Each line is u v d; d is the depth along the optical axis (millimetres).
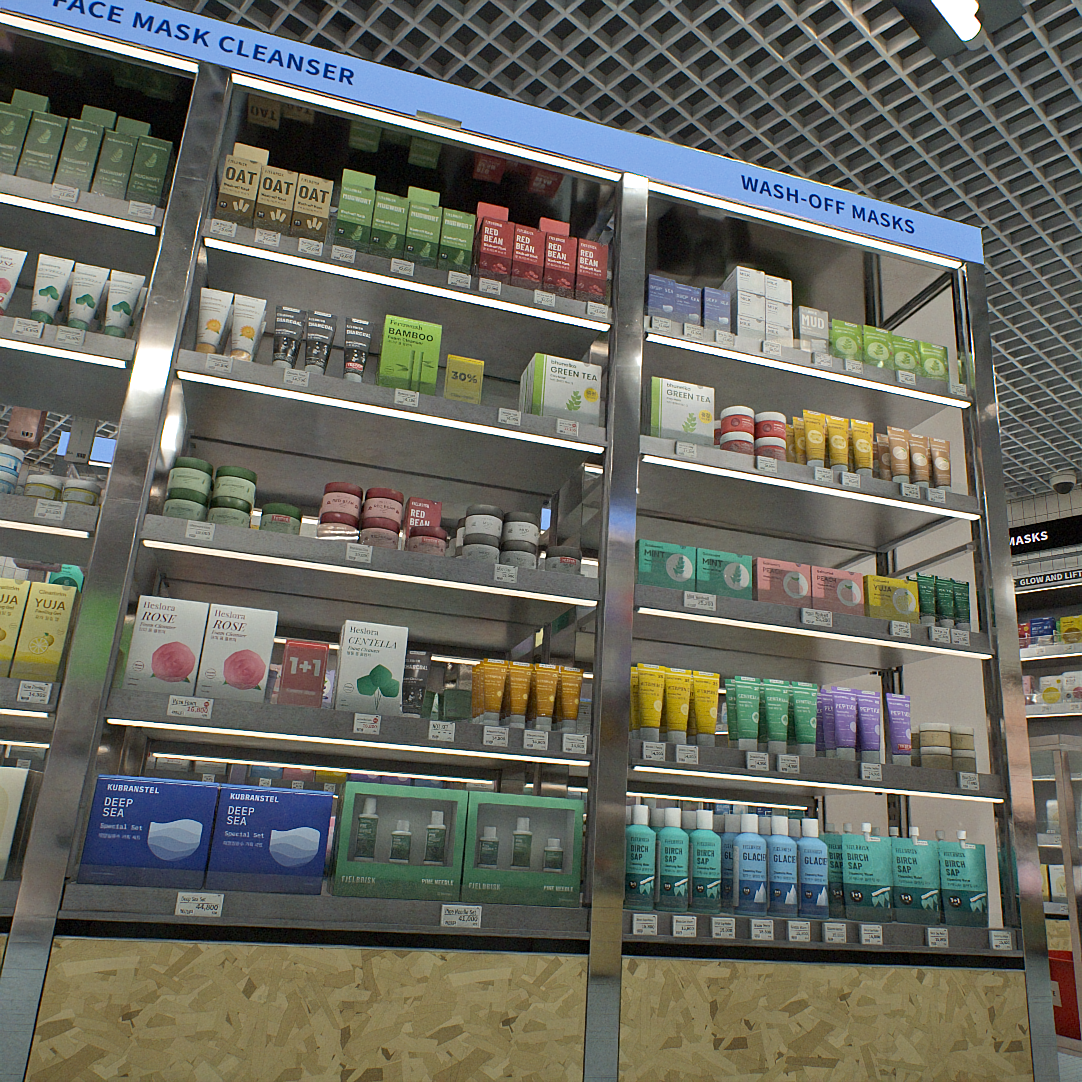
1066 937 4517
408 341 1928
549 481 2244
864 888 1896
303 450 2155
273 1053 1487
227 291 2074
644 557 1944
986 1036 1840
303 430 2048
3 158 1796
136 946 1474
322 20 2435
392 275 1930
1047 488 5075
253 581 1999
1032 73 2476
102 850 1522
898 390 2238
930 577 2160
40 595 1600
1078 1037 2114
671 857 1802
